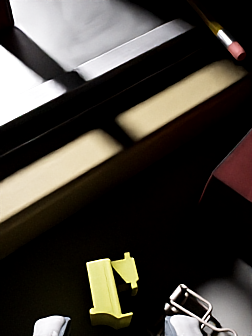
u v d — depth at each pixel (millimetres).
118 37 273
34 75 252
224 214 232
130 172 251
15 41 266
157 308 228
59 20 279
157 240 249
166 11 288
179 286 227
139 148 237
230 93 262
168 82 259
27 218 212
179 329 153
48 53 262
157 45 259
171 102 251
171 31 266
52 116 236
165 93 254
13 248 226
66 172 222
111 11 286
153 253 245
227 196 219
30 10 283
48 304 227
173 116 246
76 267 238
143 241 248
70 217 254
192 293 224
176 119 245
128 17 283
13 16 279
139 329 222
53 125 233
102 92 247
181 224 255
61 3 288
